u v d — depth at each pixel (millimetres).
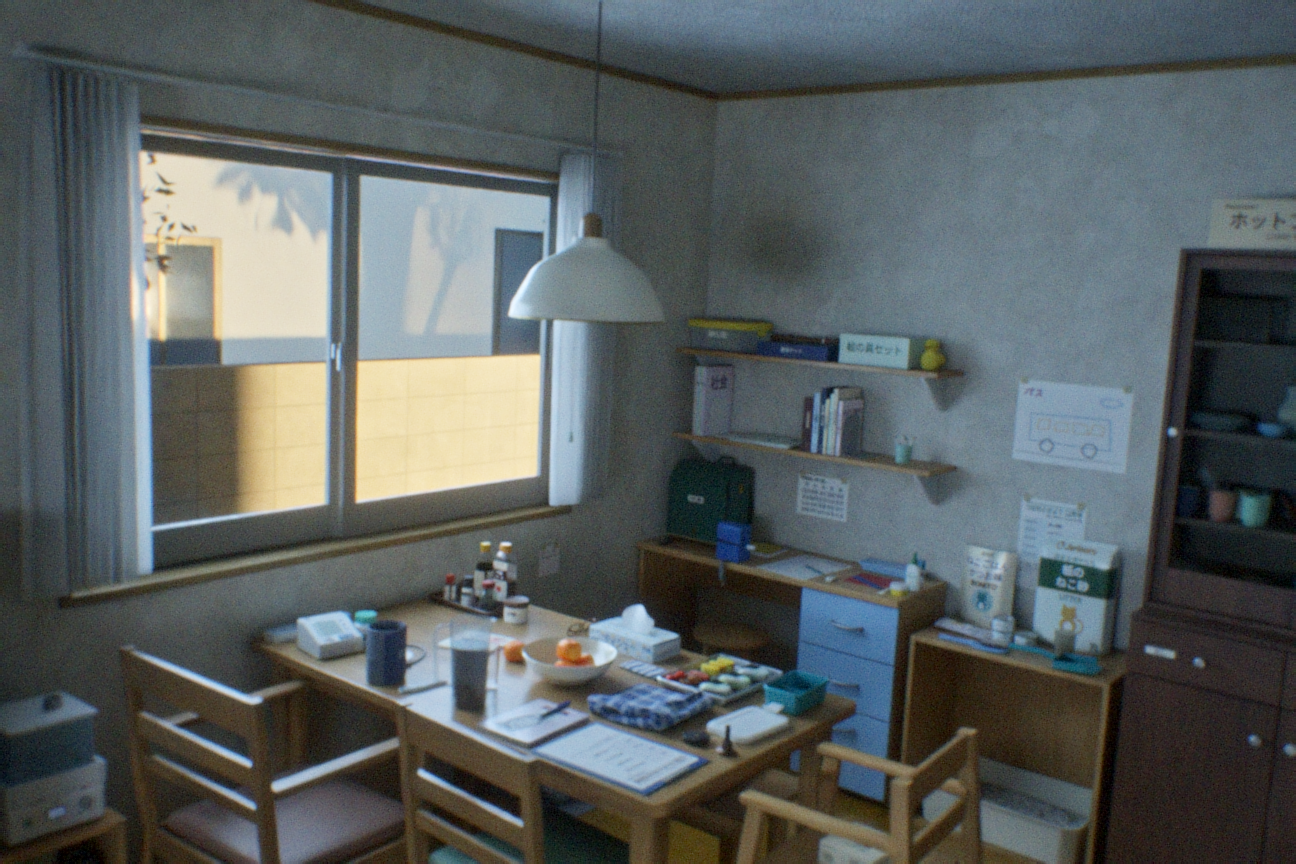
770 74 4008
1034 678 3862
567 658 2917
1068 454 3750
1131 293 3593
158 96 2787
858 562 4258
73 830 2559
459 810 2403
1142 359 3588
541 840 2260
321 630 3047
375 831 2681
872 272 4133
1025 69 3694
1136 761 3279
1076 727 3787
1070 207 3688
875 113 4079
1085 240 3667
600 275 2674
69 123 2527
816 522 4356
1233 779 3124
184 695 2484
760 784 3052
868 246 4135
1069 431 3742
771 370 4427
